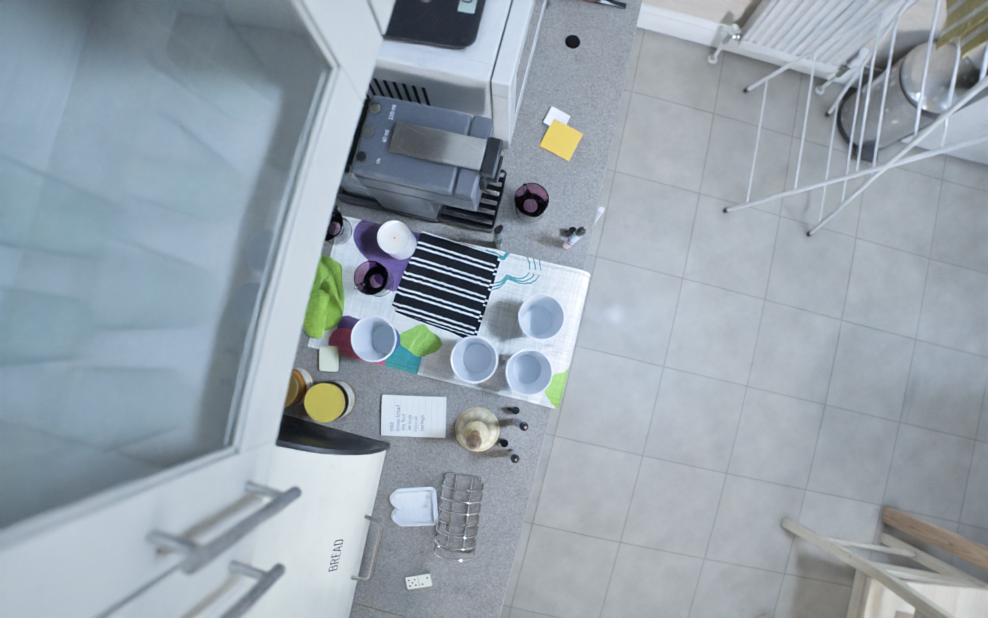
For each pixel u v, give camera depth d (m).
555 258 0.982
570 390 1.874
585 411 1.870
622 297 1.891
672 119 1.926
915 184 1.911
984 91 1.559
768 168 1.915
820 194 1.909
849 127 1.865
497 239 0.886
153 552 0.310
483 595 0.949
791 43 1.685
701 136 1.922
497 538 0.955
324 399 0.881
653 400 1.871
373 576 0.952
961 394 1.866
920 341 1.878
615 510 1.850
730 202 1.908
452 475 0.962
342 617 0.900
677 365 1.877
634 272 1.895
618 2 1.003
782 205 1.907
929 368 1.872
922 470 1.851
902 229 1.901
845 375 1.872
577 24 1.007
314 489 0.812
